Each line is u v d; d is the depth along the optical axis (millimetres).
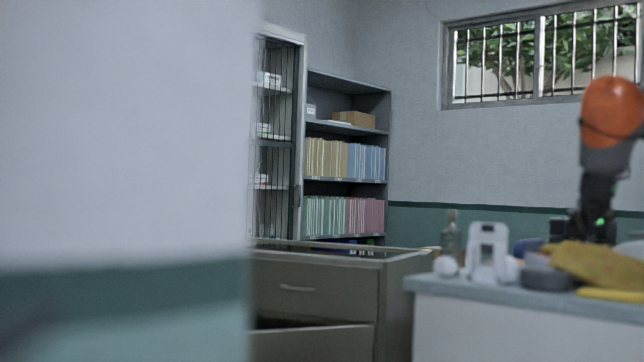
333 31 4523
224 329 436
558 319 1218
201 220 420
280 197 3810
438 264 1431
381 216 4433
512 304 1273
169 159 400
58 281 346
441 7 4260
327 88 4422
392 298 2061
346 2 4631
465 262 3868
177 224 405
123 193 375
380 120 4488
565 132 3700
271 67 3900
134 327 382
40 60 336
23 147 330
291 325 2755
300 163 3720
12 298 327
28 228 333
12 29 325
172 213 402
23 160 330
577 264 1311
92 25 359
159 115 394
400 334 2149
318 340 1946
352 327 1991
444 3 4246
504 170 3932
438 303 1386
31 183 334
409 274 2227
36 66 335
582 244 1359
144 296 387
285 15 4149
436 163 4241
